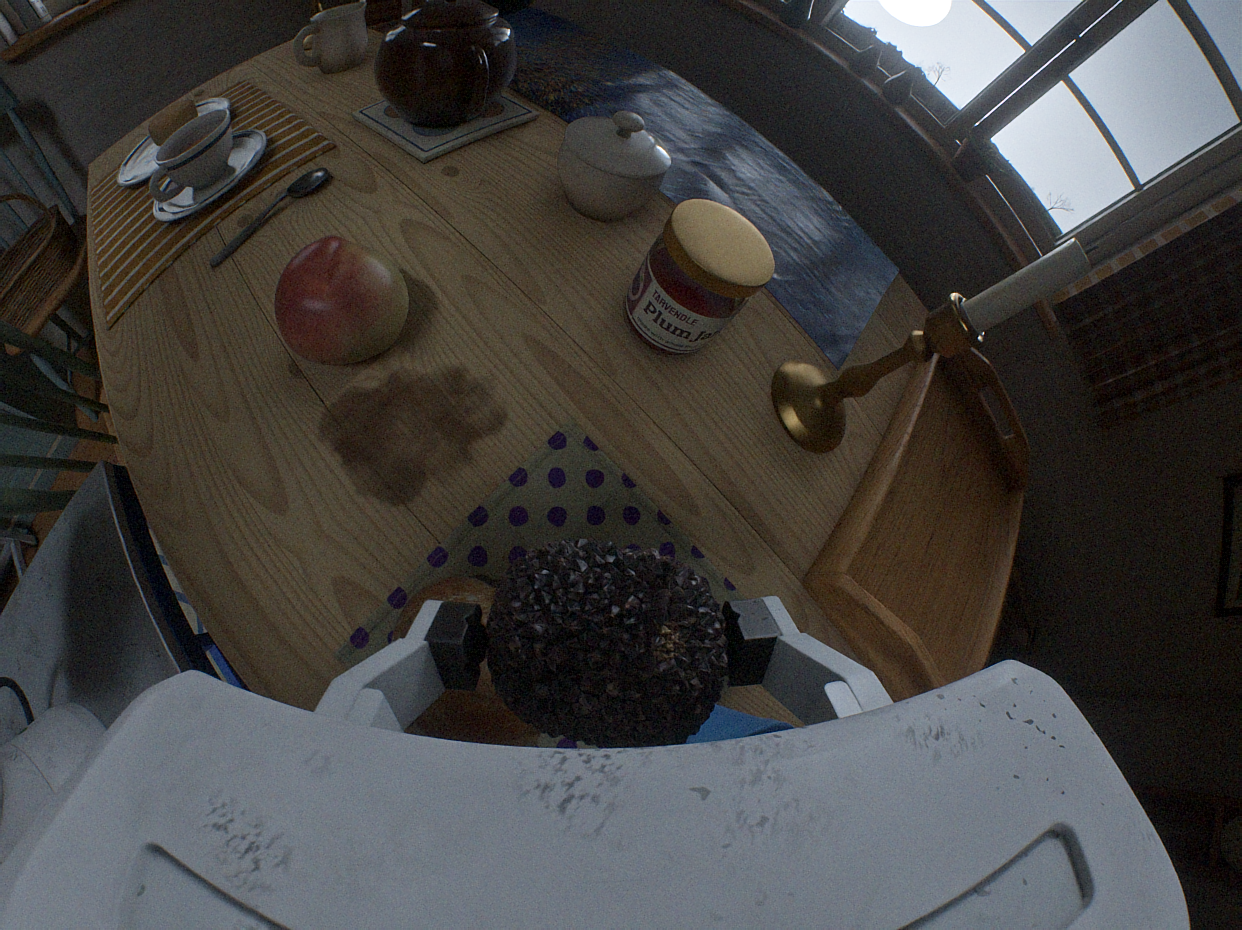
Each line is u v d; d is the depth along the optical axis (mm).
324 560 199
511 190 295
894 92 458
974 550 374
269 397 205
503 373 257
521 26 394
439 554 220
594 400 272
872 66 446
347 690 64
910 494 345
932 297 736
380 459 221
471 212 278
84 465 231
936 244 640
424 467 229
